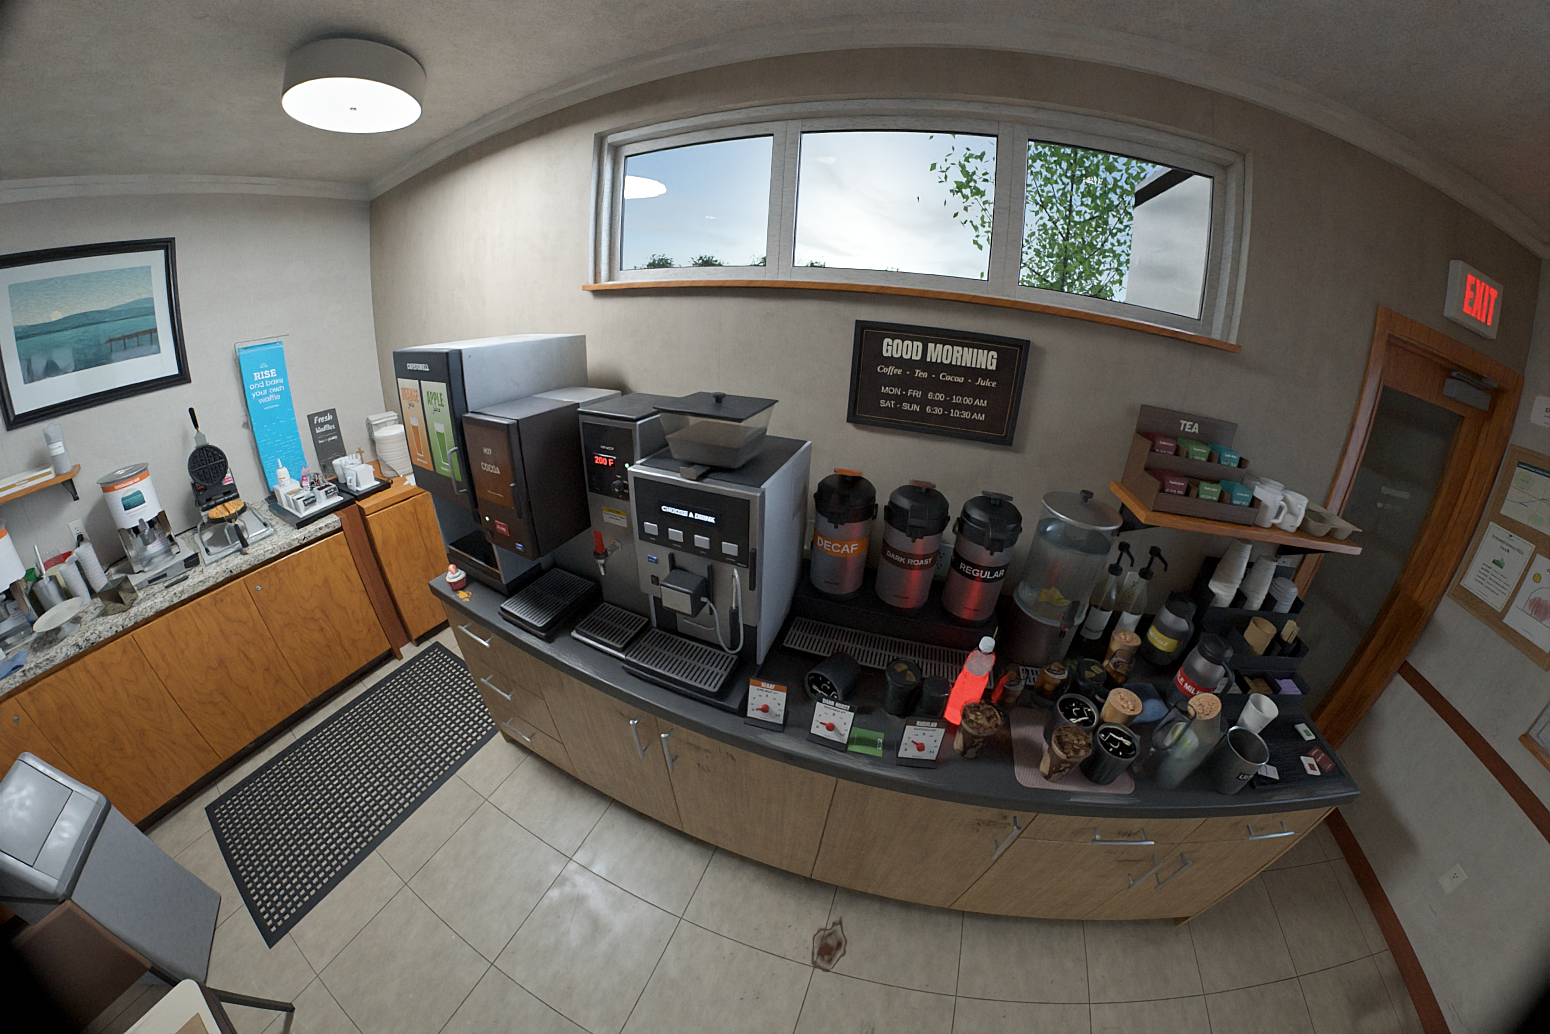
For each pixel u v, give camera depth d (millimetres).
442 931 662
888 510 1080
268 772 833
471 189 1400
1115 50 669
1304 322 707
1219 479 825
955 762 757
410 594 1761
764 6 799
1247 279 747
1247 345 795
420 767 1186
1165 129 726
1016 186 958
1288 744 585
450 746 1329
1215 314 863
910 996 699
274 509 1267
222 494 1061
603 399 1136
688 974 752
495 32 748
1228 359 826
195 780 552
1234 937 561
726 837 1076
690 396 983
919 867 856
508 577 1119
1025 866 750
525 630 1034
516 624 1049
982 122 927
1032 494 1116
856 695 948
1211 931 621
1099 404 988
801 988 738
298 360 1503
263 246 1165
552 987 624
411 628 1761
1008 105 856
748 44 940
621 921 878
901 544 1050
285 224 1242
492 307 1531
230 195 914
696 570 916
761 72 976
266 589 1037
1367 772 682
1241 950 508
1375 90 323
